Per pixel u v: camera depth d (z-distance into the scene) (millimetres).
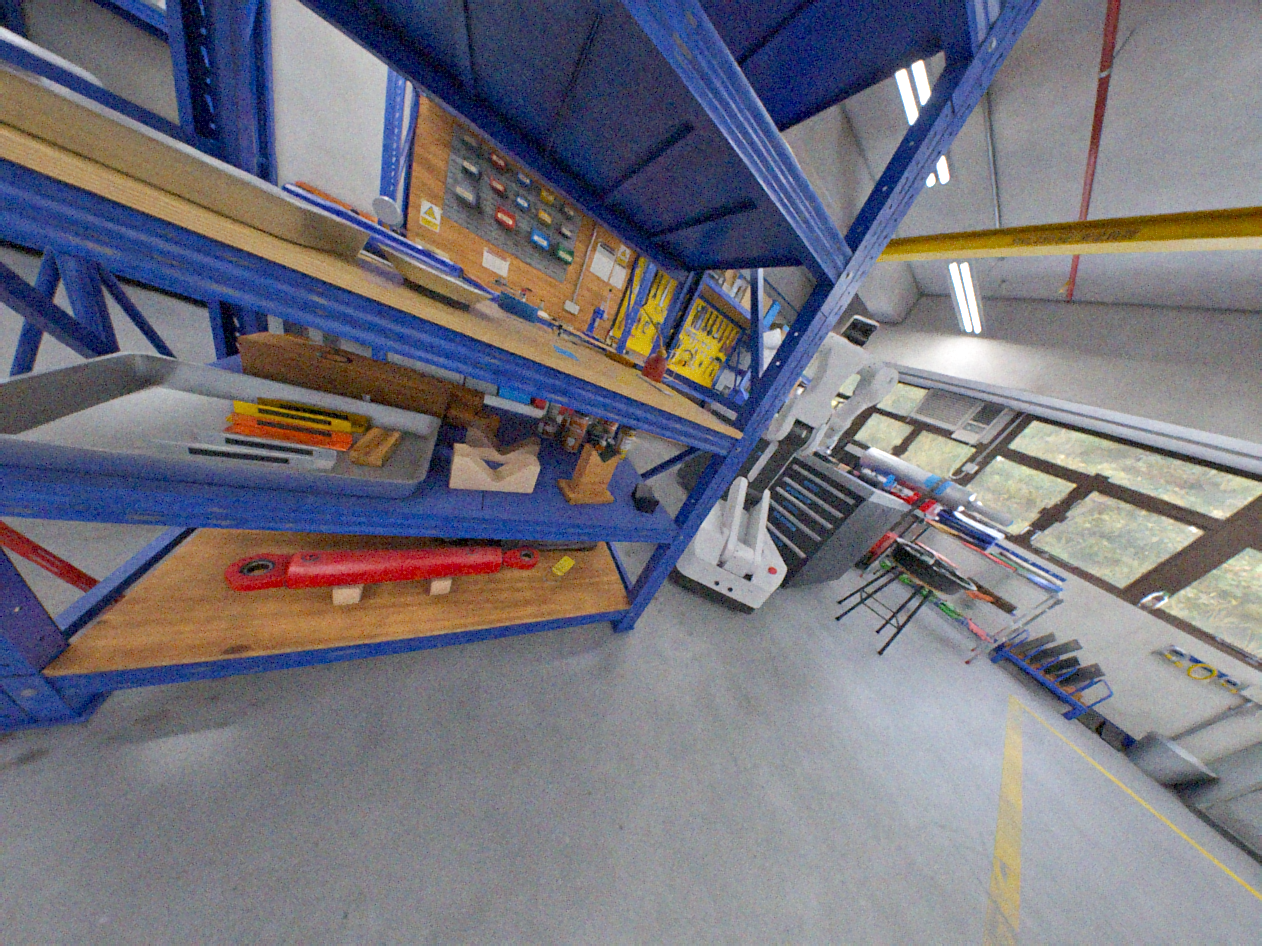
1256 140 1131
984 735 1466
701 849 656
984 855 908
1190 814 1591
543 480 776
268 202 285
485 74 576
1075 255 1832
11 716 402
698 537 1370
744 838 706
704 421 654
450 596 774
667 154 530
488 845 534
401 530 505
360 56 1769
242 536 671
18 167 204
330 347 752
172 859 389
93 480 320
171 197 254
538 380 459
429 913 447
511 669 819
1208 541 1949
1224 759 1706
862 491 1485
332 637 588
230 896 387
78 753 422
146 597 510
